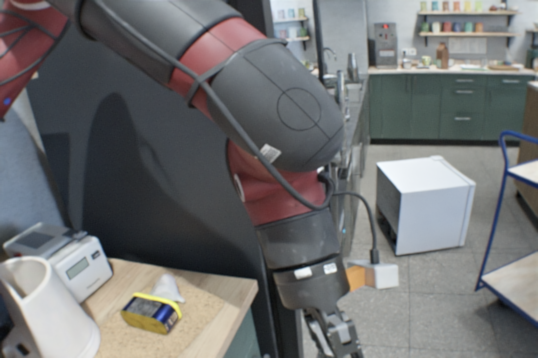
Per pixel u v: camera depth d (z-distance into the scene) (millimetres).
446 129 3662
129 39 246
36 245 660
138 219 837
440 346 1389
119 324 599
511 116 3372
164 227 822
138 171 771
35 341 446
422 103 3626
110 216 864
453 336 1427
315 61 1088
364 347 1464
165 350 537
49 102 765
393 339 1480
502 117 3409
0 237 767
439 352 1359
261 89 241
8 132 789
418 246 2038
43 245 659
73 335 496
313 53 1079
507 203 2458
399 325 1556
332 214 1364
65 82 727
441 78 3452
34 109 790
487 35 3573
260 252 771
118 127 735
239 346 684
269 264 373
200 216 774
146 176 770
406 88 3611
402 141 3939
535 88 2094
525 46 3479
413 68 3658
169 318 566
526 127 2286
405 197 1894
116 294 690
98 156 788
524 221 2196
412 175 2071
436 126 3683
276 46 254
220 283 705
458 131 3629
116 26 244
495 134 3508
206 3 245
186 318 609
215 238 790
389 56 3742
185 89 254
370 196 2857
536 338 1309
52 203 929
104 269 718
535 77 3128
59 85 735
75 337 499
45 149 836
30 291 562
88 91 718
